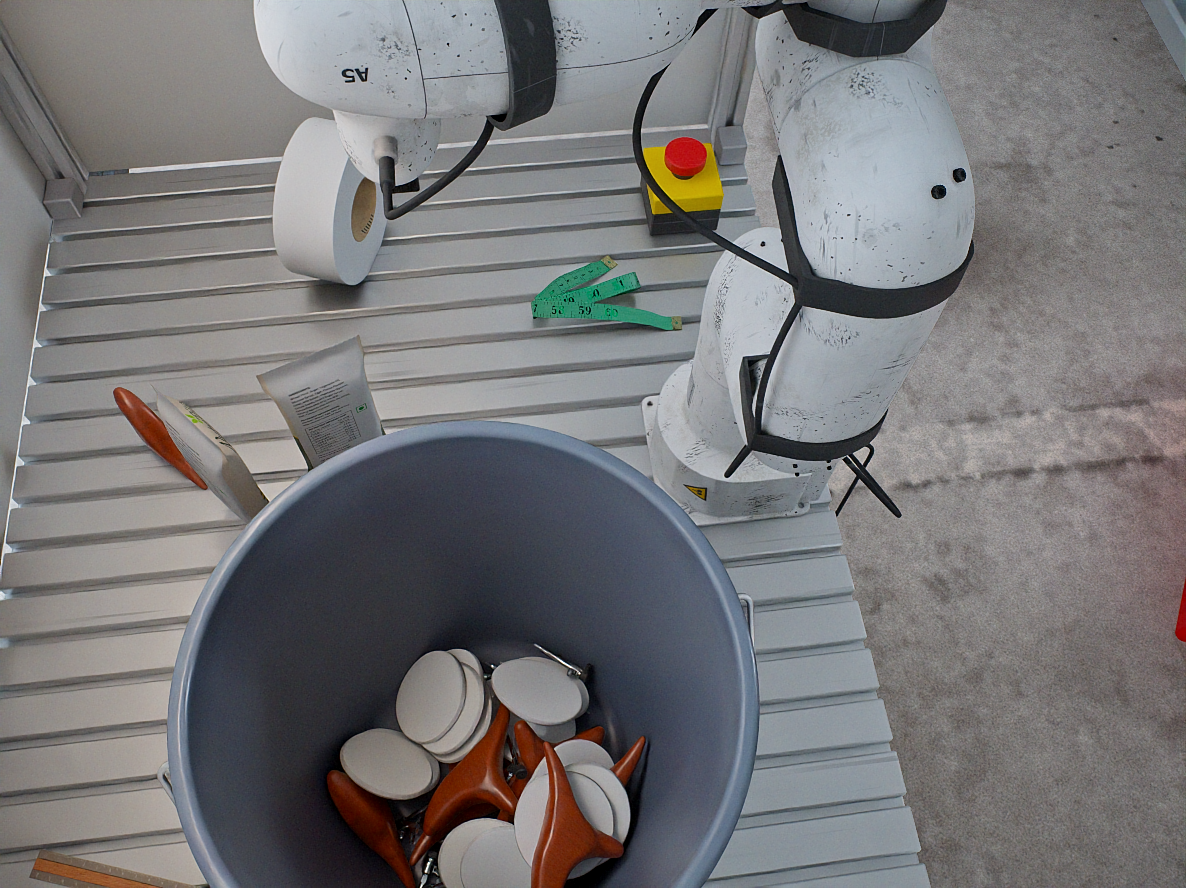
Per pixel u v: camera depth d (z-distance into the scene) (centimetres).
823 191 45.7
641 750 72.5
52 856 74.2
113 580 84.9
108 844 76.0
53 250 99.9
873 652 156.2
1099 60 218.1
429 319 97.2
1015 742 150.4
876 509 167.4
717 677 57.8
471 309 97.8
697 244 102.2
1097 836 144.4
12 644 82.8
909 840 76.4
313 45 37.3
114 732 79.8
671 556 60.2
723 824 50.6
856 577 161.8
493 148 107.4
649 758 73.2
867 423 58.8
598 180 105.7
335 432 80.3
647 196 101.5
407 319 97.1
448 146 201.8
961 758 149.1
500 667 75.8
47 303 97.1
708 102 107.0
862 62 46.5
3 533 85.6
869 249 45.1
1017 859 142.8
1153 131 208.8
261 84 97.6
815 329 50.2
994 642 157.4
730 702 55.1
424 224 102.5
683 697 65.4
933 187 43.8
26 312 93.9
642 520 60.7
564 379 94.5
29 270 95.4
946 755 149.2
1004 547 164.8
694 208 99.5
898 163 43.9
